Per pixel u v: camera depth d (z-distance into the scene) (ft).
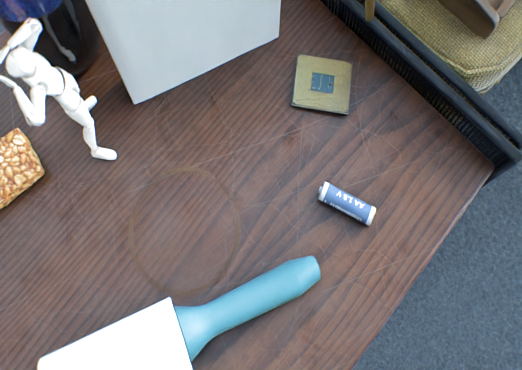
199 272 1.388
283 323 1.354
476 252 3.066
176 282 1.381
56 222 1.422
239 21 1.411
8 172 1.409
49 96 1.522
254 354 1.334
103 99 1.520
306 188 1.452
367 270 1.392
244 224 1.424
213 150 1.480
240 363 1.328
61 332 1.345
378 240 1.414
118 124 1.499
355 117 1.509
